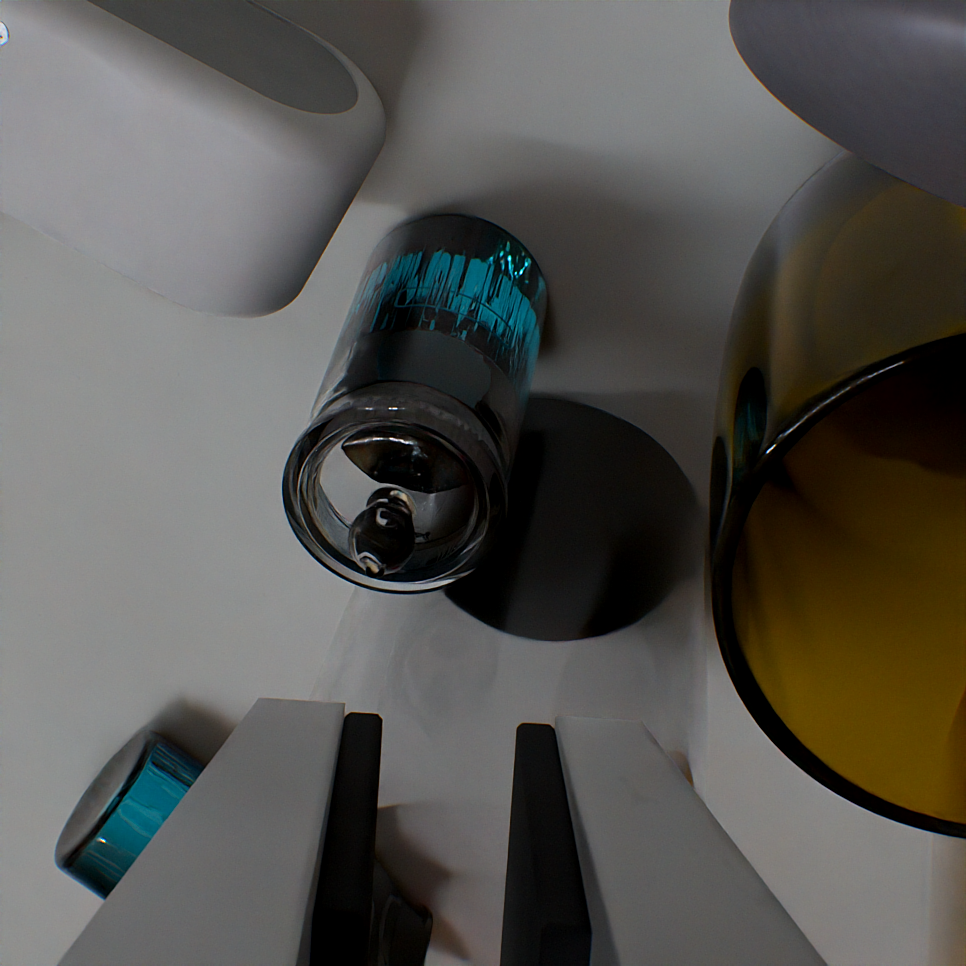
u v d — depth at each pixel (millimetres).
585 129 359
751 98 353
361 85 338
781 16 226
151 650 424
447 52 355
